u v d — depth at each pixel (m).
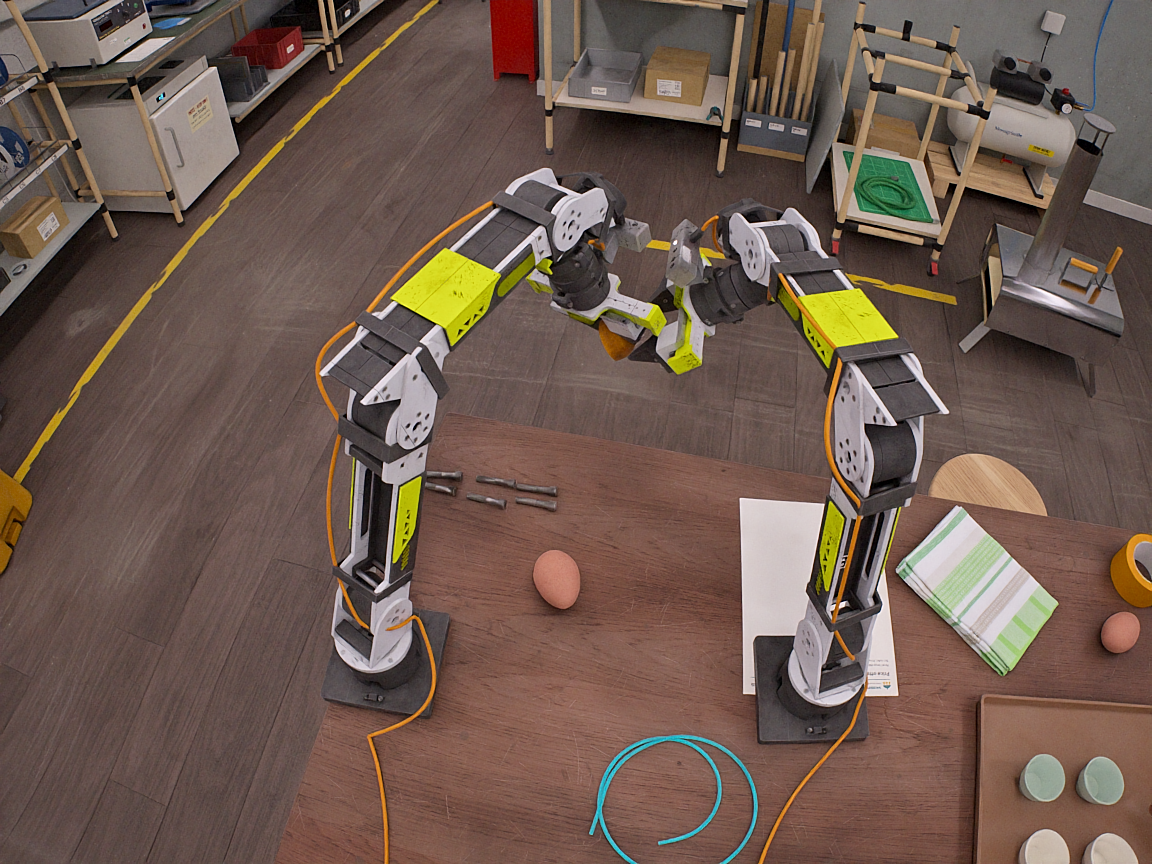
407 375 0.614
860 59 2.905
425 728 0.850
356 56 3.790
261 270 2.546
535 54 3.411
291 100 3.451
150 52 2.256
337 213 2.764
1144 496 1.953
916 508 1.061
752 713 0.868
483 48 3.801
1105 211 3.040
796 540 1.027
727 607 0.962
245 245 2.646
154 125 2.429
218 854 1.320
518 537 1.026
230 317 2.386
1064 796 0.761
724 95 2.960
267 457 2.015
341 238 2.658
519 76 3.547
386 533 0.782
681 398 2.177
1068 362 2.327
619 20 3.032
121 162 2.599
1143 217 3.000
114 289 2.503
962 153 2.874
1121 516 1.907
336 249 2.616
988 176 2.911
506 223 0.700
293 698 1.577
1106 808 0.745
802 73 2.781
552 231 0.700
